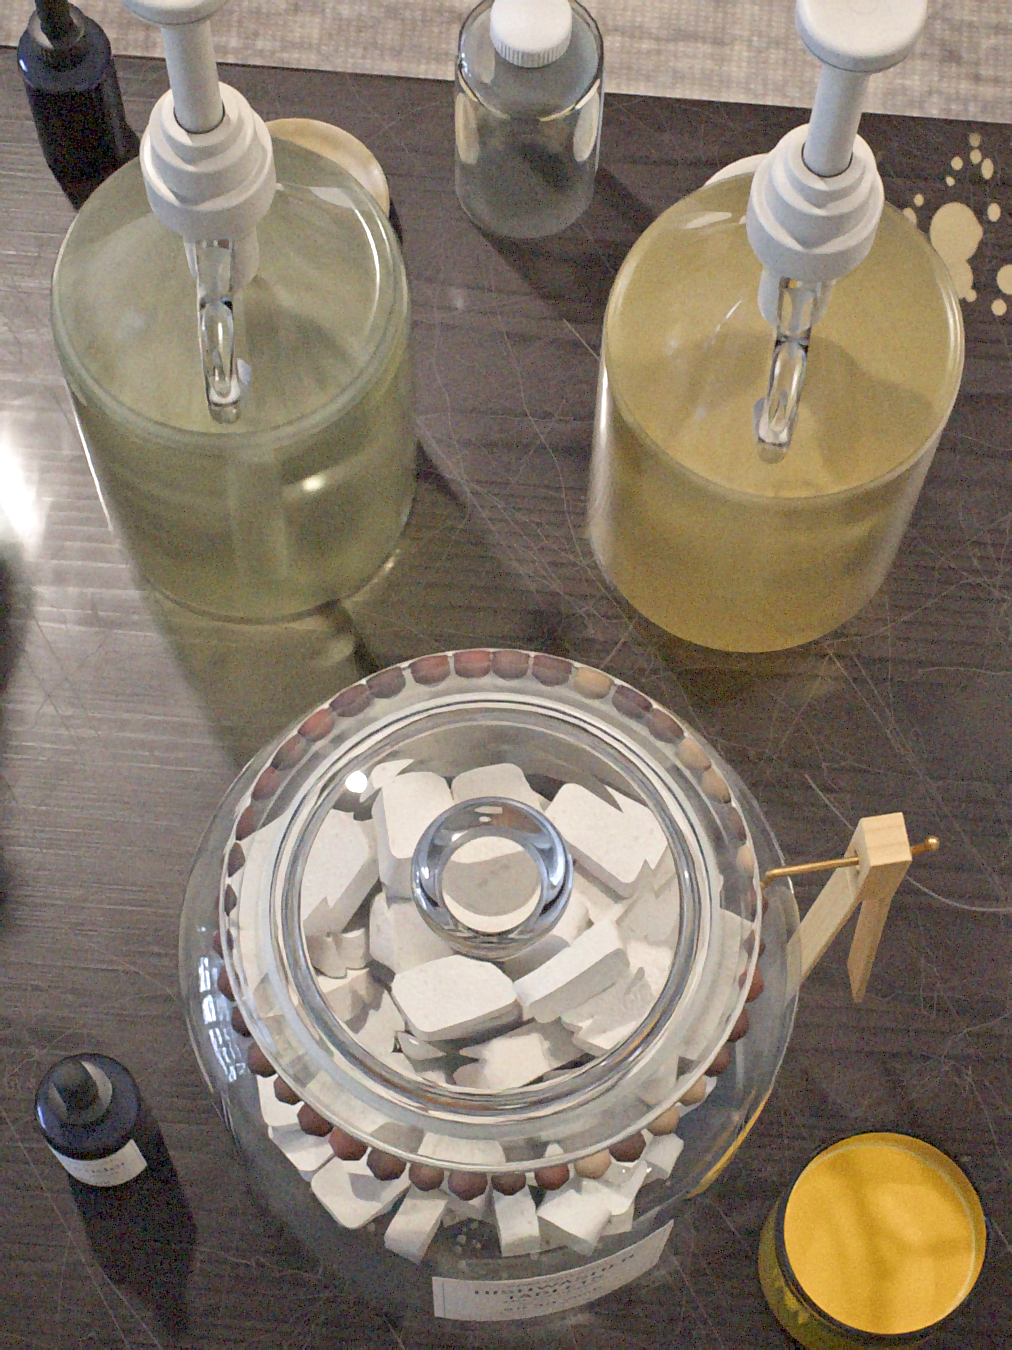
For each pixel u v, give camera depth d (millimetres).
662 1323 1197
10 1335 1193
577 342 1325
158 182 1018
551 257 1337
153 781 1262
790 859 1255
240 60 2359
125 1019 1231
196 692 1274
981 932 1247
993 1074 1229
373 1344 1193
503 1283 1049
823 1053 1231
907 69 2365
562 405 1316
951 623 1288
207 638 1281
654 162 1352
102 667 1277
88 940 1241
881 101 2356
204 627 1283
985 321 1330
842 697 1277
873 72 908
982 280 1336
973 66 2367
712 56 2366
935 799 1264
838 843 1258
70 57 1263
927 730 1273
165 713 1271
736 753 1269
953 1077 1229
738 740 1271
